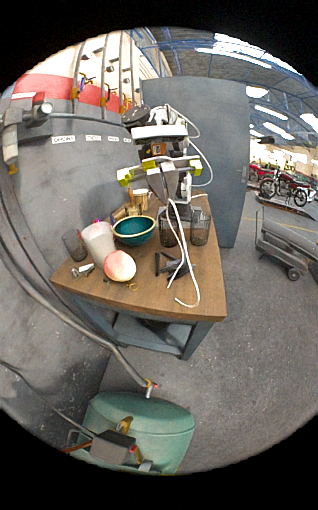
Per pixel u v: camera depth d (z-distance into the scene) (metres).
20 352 0.202
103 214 0.731
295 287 1.108
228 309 1.093
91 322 0.616
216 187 1.326
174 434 0.145
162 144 0.200
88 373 0.542
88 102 0.338
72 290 0.351
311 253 0.968
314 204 4.415
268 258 1.542
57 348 0.385
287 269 1.341
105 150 0.618
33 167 0.261
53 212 0.401
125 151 0.830
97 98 0.371
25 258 0.282
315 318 0.724
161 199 0.229
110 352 0.830
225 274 1.420
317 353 0.429
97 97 0.366
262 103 2.878
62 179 0.406
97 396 0.289
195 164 0.235
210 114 0.839
